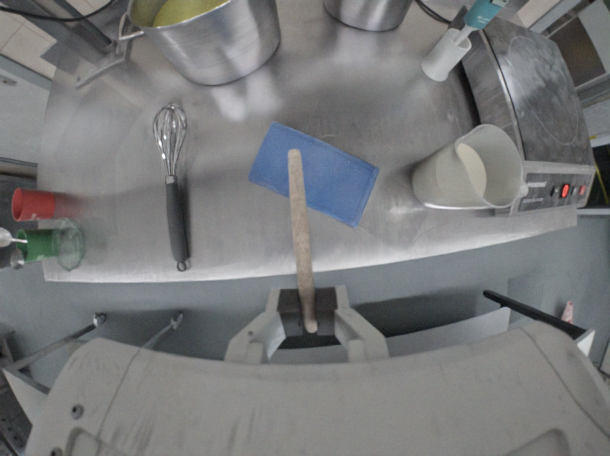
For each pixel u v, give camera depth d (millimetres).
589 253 1168
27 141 689
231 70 325
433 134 354
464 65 326
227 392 54
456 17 286
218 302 1267
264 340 87
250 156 365
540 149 252
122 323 1299
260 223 368
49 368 1379
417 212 360
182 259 357
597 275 1168
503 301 1018
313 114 359
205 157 367
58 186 379
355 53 352
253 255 371
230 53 284
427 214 360
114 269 380
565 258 1184
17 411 917
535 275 1201
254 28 261
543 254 1193
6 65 237
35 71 352
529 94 248
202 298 1269
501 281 1214
